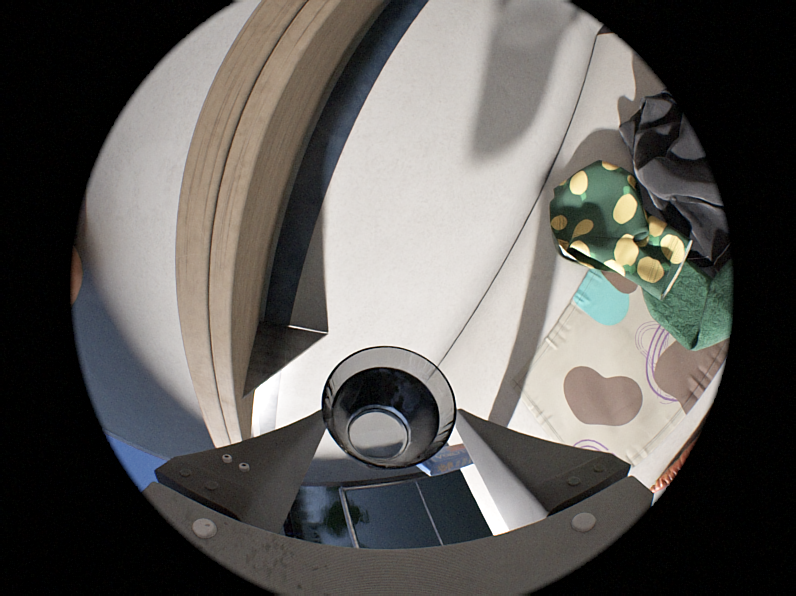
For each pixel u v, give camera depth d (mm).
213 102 55
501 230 316
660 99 89
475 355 351
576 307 224
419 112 208
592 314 204
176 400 294
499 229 314
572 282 236
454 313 371
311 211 231
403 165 235
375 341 352
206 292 95
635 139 142
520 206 304
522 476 54
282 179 163
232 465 51
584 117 221
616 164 185
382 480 796
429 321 363
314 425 106
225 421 146
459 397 355
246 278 132
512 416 262
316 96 141
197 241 82
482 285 359
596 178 200
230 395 133
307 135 190
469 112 219
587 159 224
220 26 82
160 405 287
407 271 306
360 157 218
